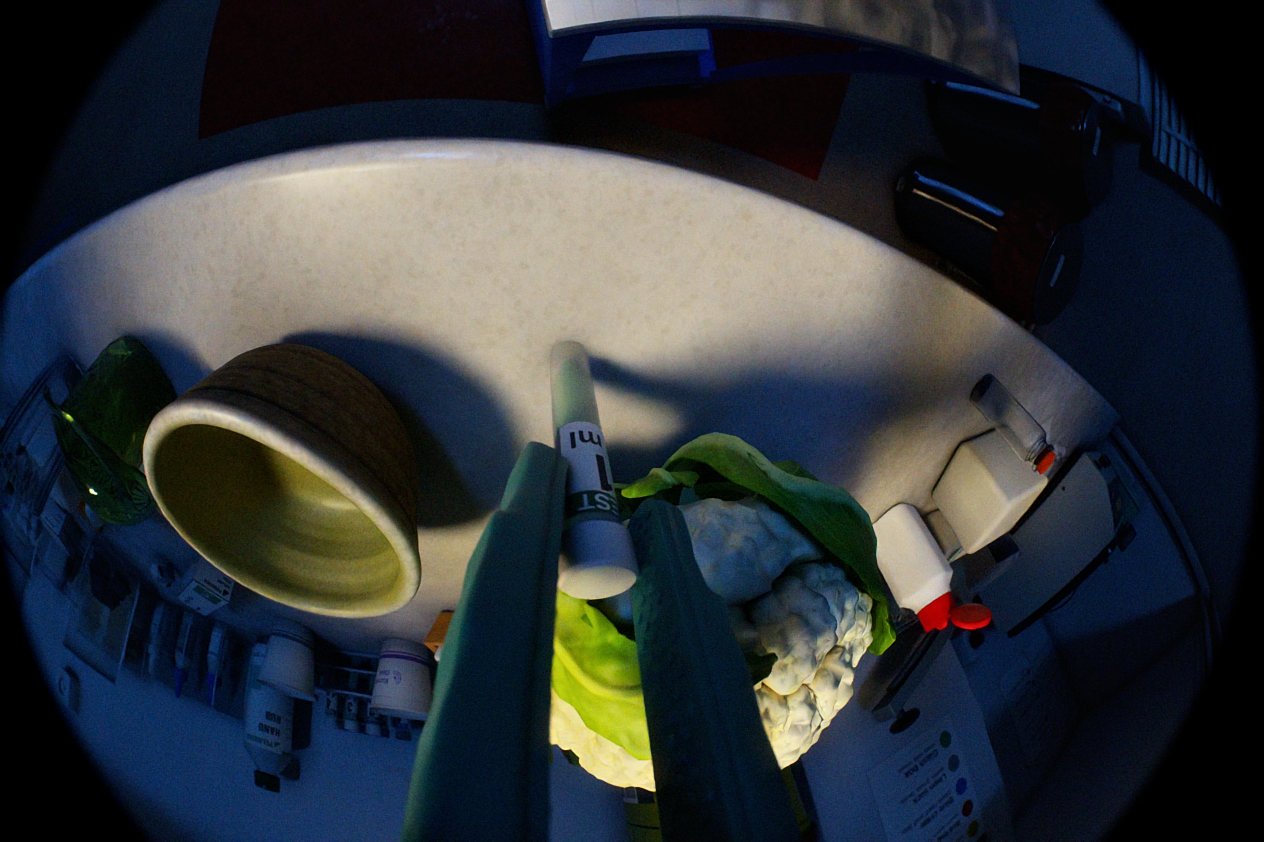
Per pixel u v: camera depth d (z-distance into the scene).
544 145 0.116
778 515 0.140
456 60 0.656
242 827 0.138
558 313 0.153
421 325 0.144
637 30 0.151
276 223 0.099
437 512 0.218
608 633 0.100
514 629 0.051
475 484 0.208
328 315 0.130
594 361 0.171
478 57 0.666
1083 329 0.657
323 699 0.372
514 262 0.136
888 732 0.352
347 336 0.138
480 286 0.139
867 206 1.090
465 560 0.256
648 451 0.213
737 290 0.159
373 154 0.098
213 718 0.248
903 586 0.290
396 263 0.125
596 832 0.339
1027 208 0.580
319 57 0.512
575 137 0.869
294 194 0.095
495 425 0.184
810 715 0.104
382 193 0.107
